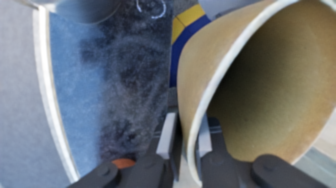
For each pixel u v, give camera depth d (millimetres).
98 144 332
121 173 58
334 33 62
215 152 54
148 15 276
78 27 239
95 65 274
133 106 331
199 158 60
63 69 254
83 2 100
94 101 297
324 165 603
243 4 233
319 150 710
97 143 330
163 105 356
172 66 808
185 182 597
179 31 651
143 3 264
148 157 57
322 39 76
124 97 317
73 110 286
